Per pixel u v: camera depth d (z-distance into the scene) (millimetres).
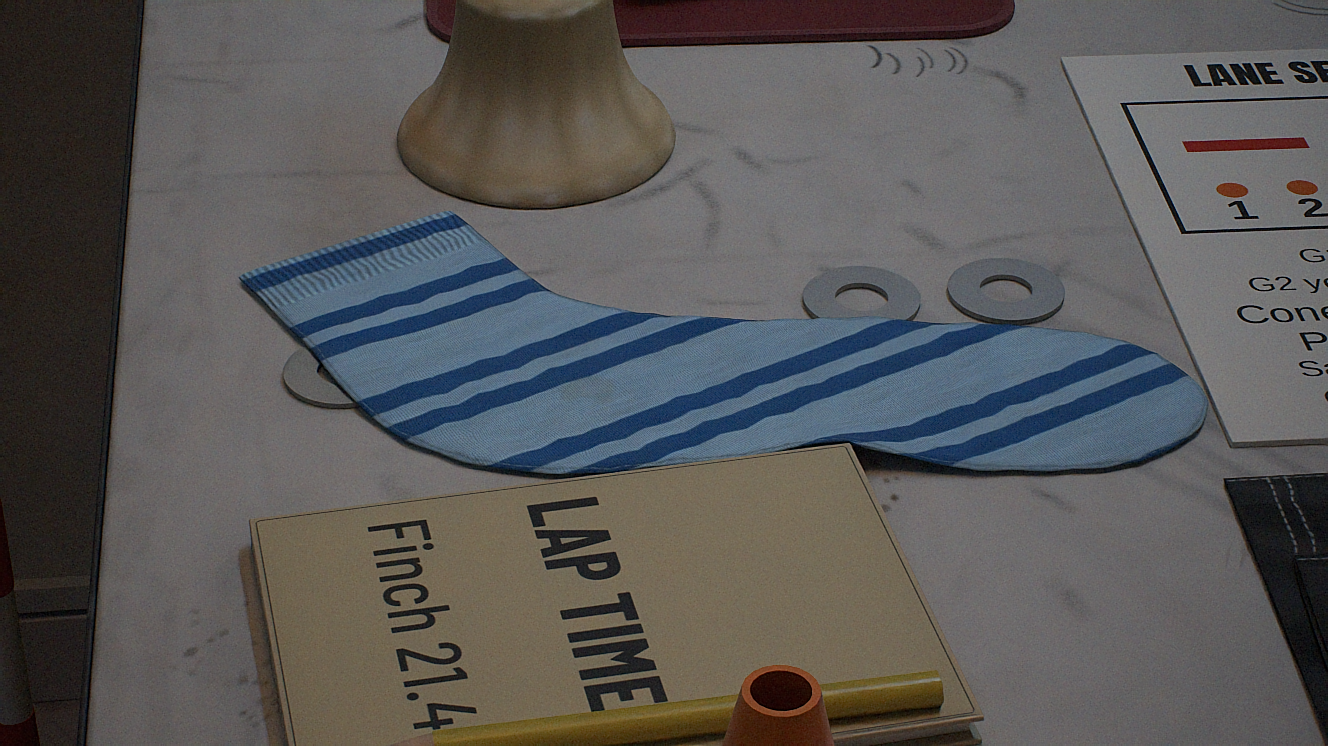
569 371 712
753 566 636
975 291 748
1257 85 848
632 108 802
